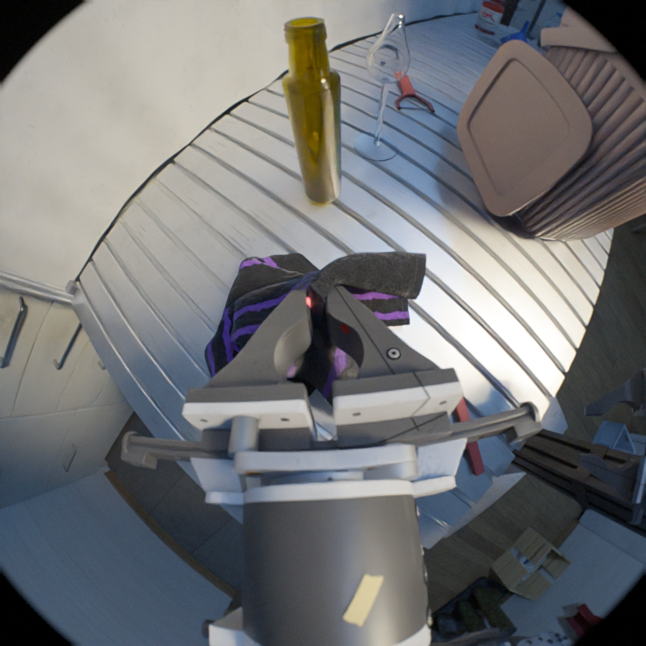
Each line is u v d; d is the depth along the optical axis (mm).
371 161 331
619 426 744
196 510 962
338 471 67
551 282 293
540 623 423
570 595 433
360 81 353
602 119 96
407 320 278
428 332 293
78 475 759
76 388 551
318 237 315
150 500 976
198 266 333
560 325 282
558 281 289
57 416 513
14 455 366
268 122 347
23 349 327
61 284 316
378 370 95
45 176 186
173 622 510
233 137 348
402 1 309
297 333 122
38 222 216
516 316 295
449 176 317
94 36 94
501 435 278
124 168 300
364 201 318
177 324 312
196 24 179
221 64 272
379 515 53
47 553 360
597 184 143
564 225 225
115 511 823
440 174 318
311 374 252
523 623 499
